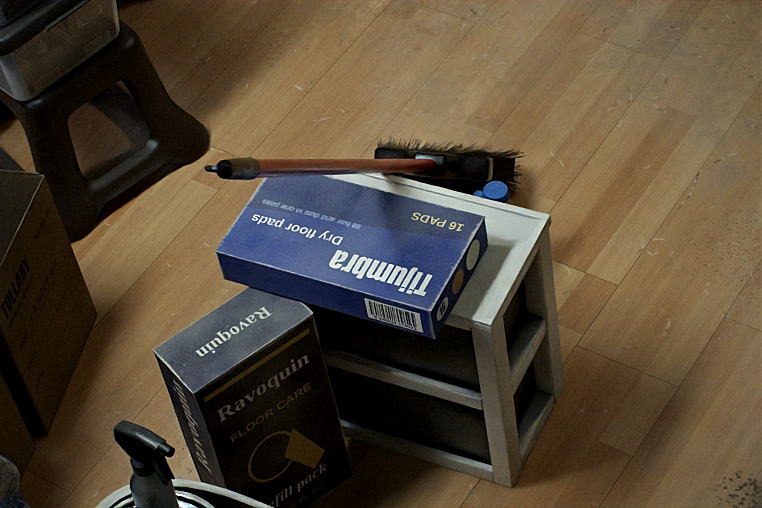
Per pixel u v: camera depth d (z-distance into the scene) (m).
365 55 3.635
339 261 2.625
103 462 3.041
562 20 3.628
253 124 3.544
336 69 3.618
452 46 3.618
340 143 3.476
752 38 3.522
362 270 2.608
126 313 3.259
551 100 3.478
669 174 3.309
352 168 2.570
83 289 3.191
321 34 3.696
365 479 2.949
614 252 3.202
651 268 3.166
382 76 3.587
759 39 3.518
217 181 3.452
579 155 3.371
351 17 3.719
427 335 2.586
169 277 3.304
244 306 2.681
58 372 3.118
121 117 3.610
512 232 2.708
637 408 2.970
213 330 2.657
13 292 2.921
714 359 3.015
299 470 2.853
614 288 3.147
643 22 3.593
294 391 2.732
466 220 2.645
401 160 2.900
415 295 2.563
